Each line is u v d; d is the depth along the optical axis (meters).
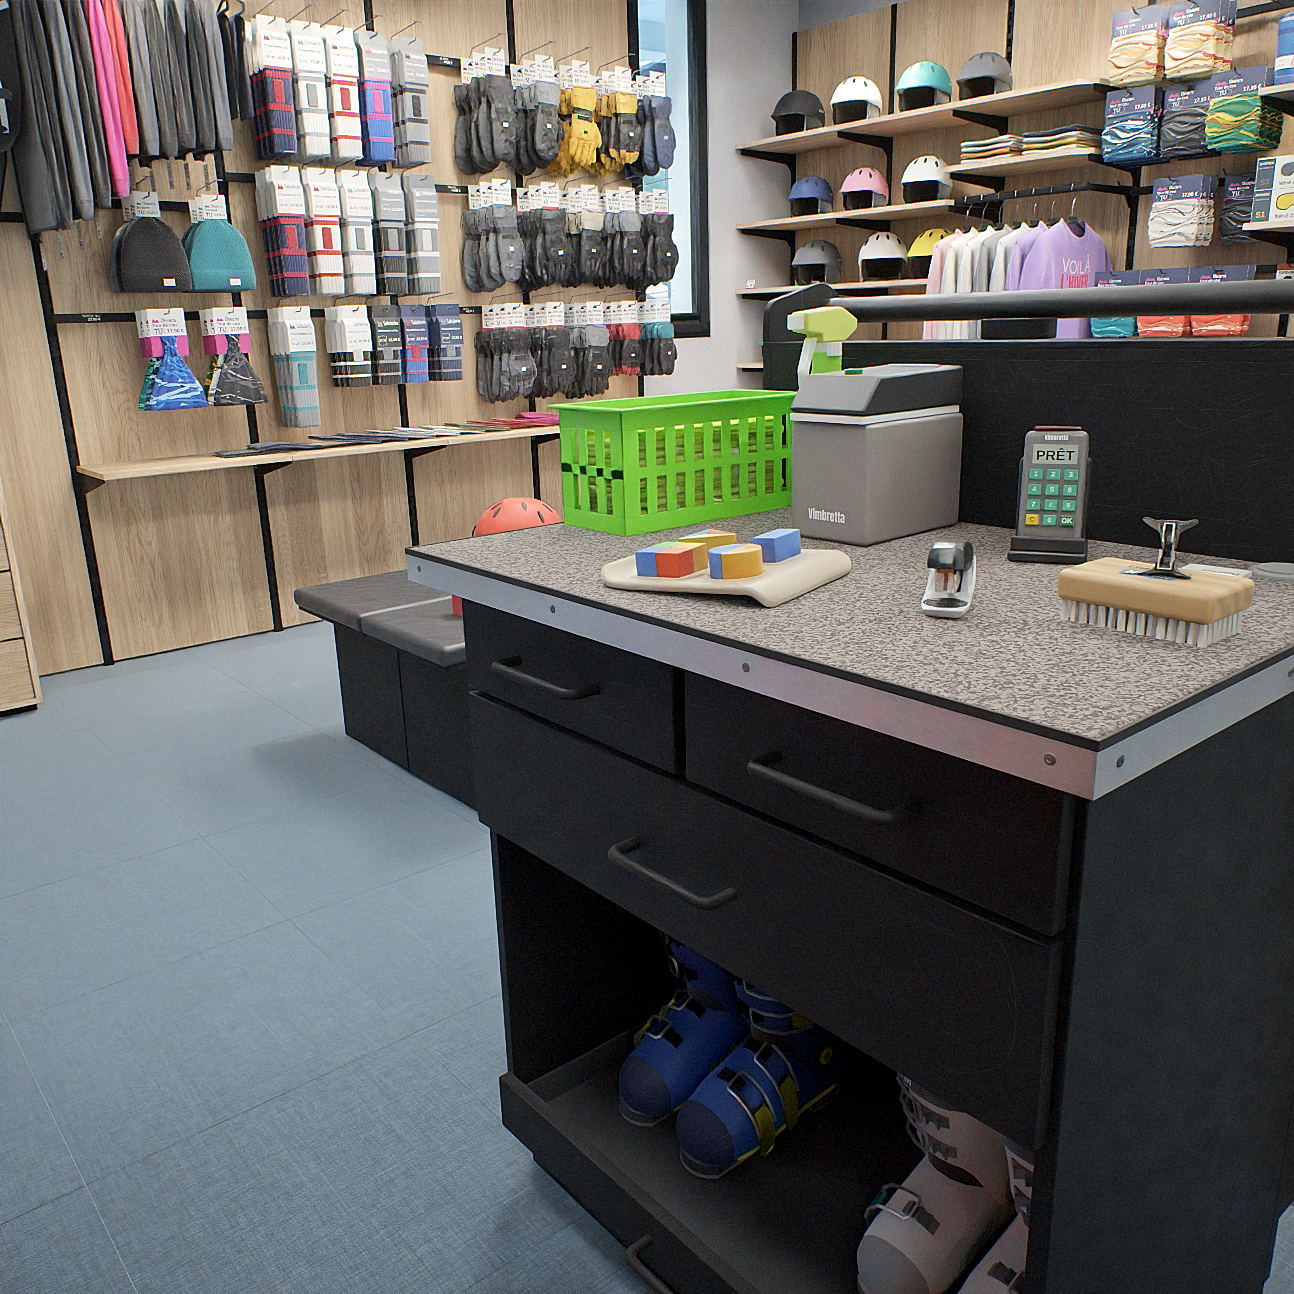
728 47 5.224
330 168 4.102
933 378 1.236
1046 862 0.748
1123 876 0.793
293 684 3.675
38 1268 1.400
